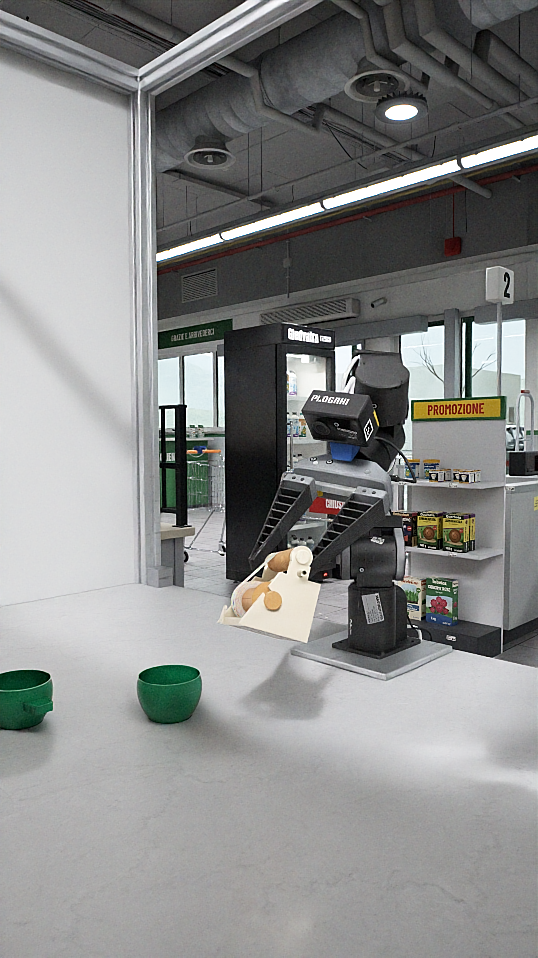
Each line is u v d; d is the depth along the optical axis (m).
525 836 0.503
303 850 0.490
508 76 6.173
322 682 0.833
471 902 0.431
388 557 0.906
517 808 0.542
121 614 1.162
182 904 0.432
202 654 0.944
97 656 0.937
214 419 11.339
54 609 1.197
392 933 0.404
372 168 6.827
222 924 0.414
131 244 1.370
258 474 5.143
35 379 1.247
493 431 3.585
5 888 0.446
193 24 5.376
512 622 3.715
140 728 0.702
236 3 5.110
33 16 5.229
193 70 1.263
